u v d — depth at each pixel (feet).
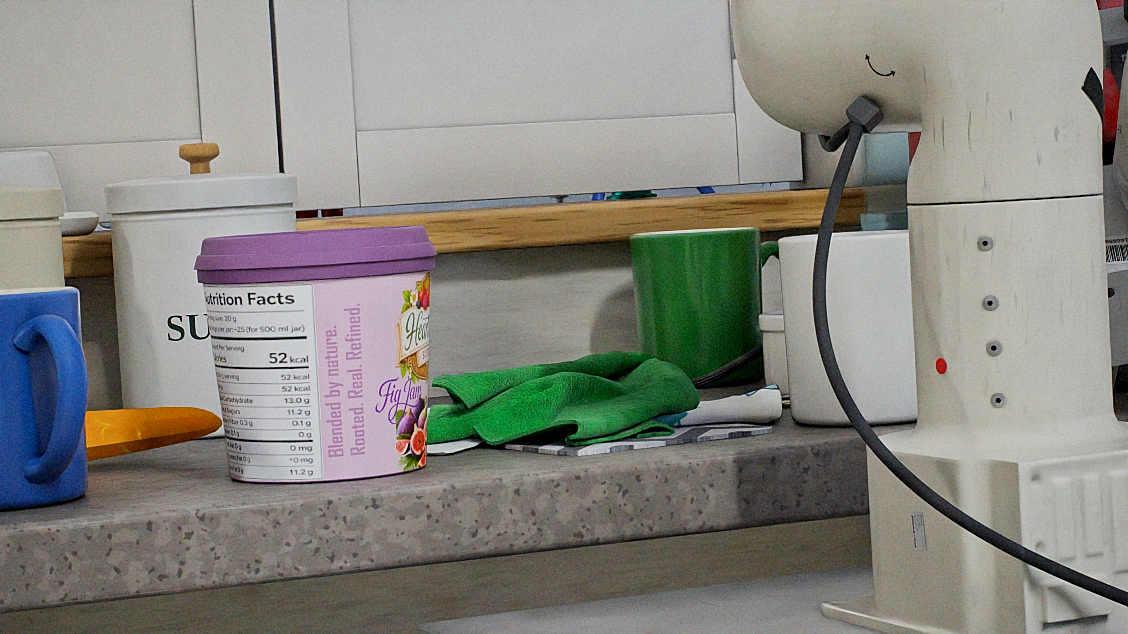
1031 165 3.319
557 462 3.928
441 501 3.770
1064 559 3.198
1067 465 3.198
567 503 3.844
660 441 4.075
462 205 18.411
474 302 5.346
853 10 3.461
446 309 5.324
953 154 3.346
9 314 3.674
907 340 4.181
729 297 5.106
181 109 5.349
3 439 3.680
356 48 5.486
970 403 3.360
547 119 5.651
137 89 5.314
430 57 5.547
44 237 4.563
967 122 3.329
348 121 5.473
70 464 3.753
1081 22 3.335
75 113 5.268
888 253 4.161
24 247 4.520
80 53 5.269
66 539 3.568
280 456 3.839
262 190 4.665
